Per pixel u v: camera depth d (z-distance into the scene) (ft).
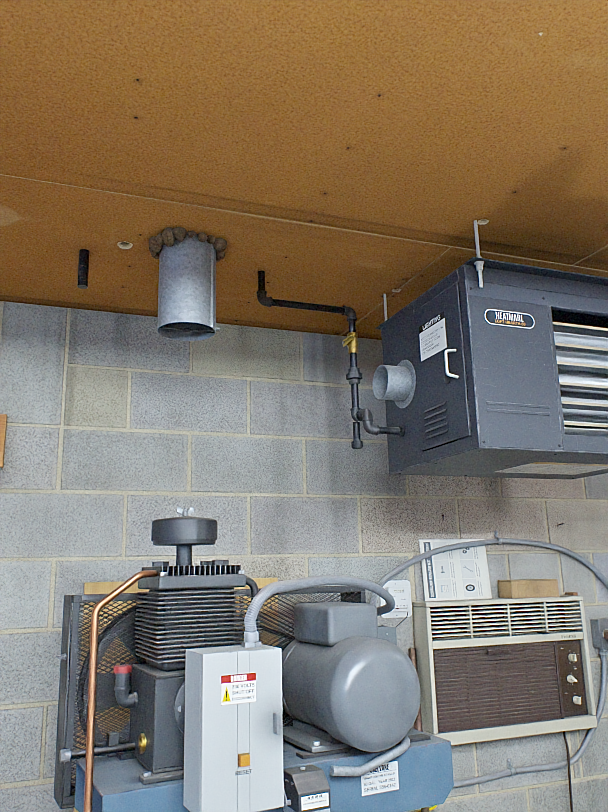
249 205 5.476
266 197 5.356
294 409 8.137
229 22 3.645
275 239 6.037
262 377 8.093
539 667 8.150
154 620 5.184
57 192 5.228
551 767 8.150
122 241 6.009
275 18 3.625
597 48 3.888
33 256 6.252
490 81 4.133
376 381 6.656
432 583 8.181
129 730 5.722
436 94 4.235
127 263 6.436
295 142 4.678
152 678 4.930
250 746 4.474
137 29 3.677
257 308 7.607
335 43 3.807
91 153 4.747
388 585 8.022
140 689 5.193
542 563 8.843
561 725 8.039
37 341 7.295
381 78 4.086
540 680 8.089
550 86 4.188
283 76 4.051
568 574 8.941
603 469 6.746
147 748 4.894
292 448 8.018
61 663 5.721
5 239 5.926
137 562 7.139
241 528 7.595
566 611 8.443
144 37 3.733
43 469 7.028
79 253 6.143
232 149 4.739
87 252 6.143
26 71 3.964
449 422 5.776
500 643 8.014
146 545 7.208
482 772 7.922
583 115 4.465
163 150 4.732
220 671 4.495
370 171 5.039
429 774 5.472
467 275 5.707
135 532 7.200
